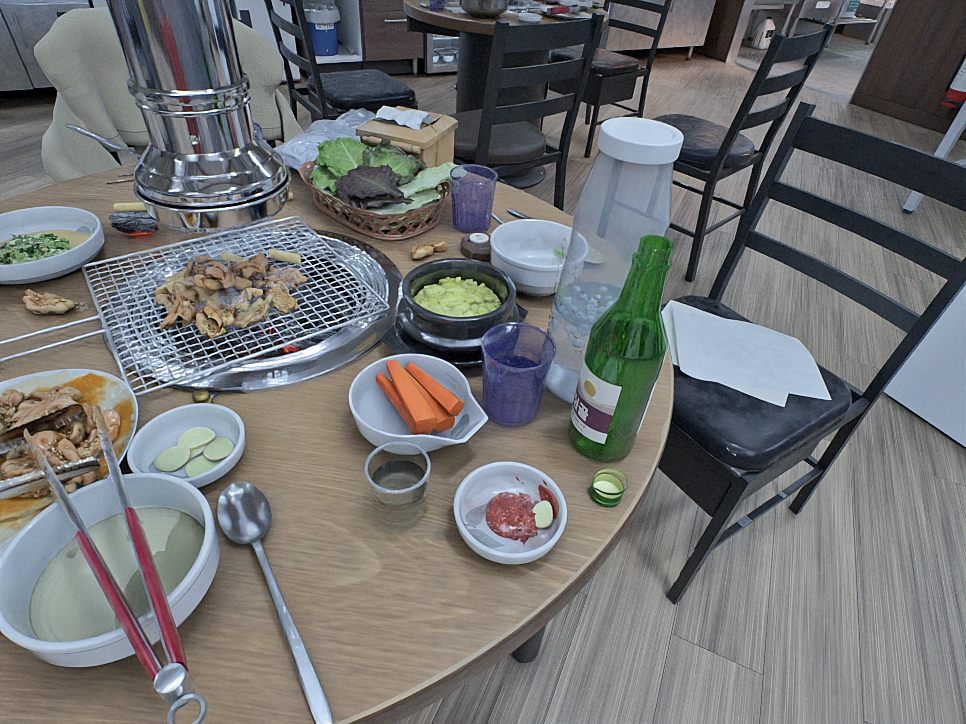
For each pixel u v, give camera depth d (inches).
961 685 43.58
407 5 91.38
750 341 45.06
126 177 36.28
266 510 18.00
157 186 20.80
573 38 66.96
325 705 14.01
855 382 70.84
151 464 19.08
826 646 45.20
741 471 36.80
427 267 25.19
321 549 17.40
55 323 24.77
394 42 154.90
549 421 22.20
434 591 16.61
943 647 45.76
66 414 18.74
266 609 15.89
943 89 153.03
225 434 20.31
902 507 56.34
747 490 37.66
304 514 18.30
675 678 42.60
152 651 11.95
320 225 33.11
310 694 14.13
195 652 14.91
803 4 218.91
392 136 36.29
